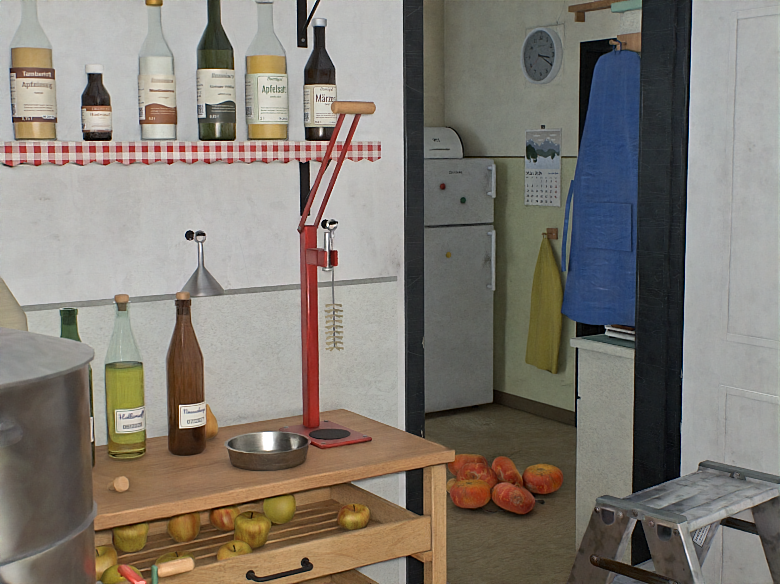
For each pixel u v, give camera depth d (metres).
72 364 0.876
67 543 0.878
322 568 2.088
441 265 6.272
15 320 2.077
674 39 3.073
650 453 3.269
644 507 2.316
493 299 6.688
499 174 6.556
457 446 5.762
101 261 2.233
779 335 2.833
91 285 2.227
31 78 1.996
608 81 3.505
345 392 2.572
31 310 2.166
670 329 3.169
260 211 2.412
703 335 3.028
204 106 2.193
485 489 4.690
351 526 2.284
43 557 0.854
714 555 3.055
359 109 2.130
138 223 2.267
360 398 2.595
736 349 2.943
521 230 6.426
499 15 6.456
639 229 3.241
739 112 2.881
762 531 2.547
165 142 2.070
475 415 6.429
